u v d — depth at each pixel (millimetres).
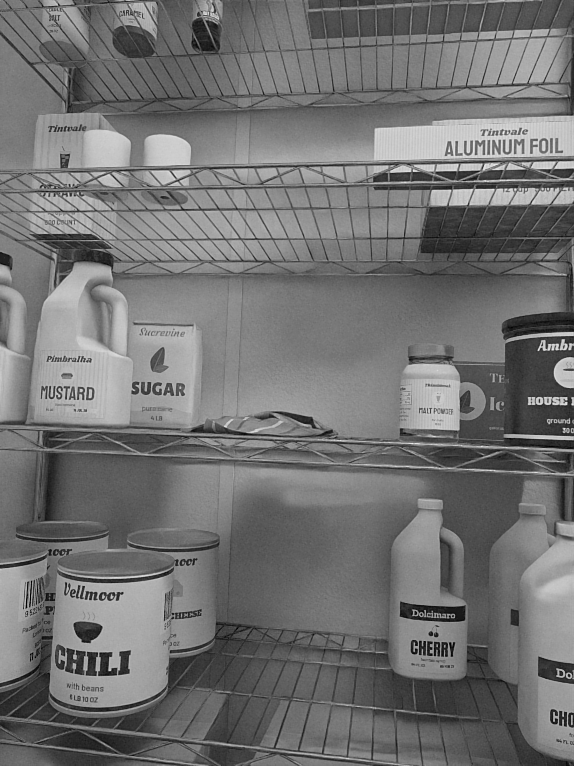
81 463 1264
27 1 1368
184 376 1073
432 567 936
